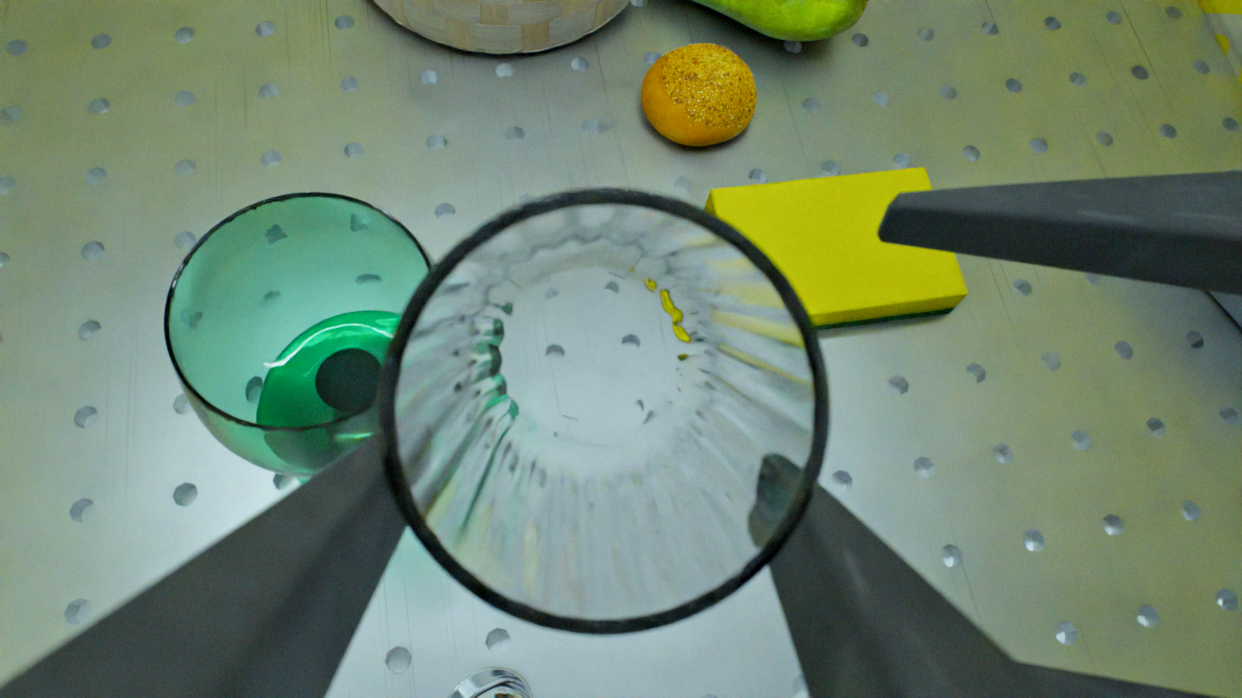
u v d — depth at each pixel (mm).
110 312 485
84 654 75
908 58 608
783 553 136
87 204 508
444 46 574
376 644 434
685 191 564
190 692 72
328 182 528
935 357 523
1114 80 618
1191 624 476
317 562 98
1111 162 590
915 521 483
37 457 452
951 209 186
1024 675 90
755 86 566
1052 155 588
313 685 98
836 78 595
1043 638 466
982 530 485
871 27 615
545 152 551
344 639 110
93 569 434
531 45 564
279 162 544
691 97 537
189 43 556
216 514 450
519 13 534
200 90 544
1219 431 522
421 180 535
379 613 439
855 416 503
